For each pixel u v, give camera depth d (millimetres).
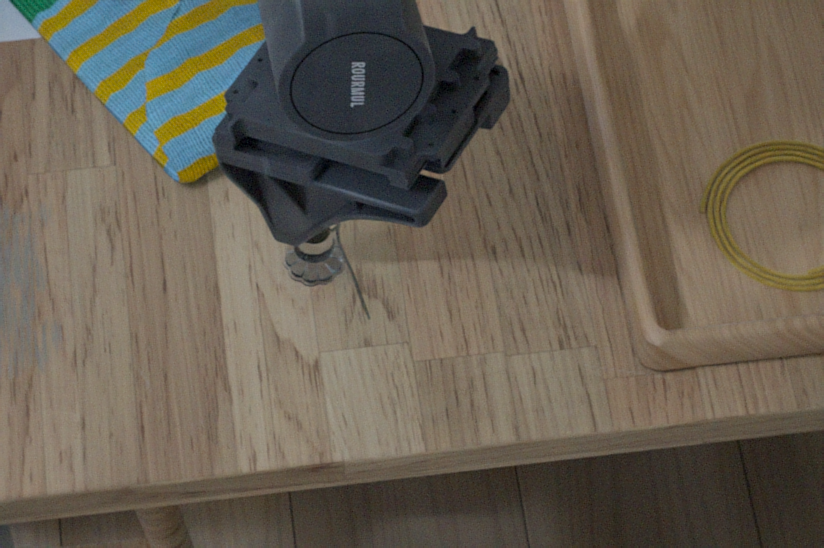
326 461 1024
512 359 1050
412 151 919
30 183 1093
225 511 1814
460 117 930
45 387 1040
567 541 1805
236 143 947
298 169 942
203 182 1095
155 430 1030
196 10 1118
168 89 1096
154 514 1547
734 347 1032
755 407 1039
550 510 1818
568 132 1111
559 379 1045
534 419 1035
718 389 1043
